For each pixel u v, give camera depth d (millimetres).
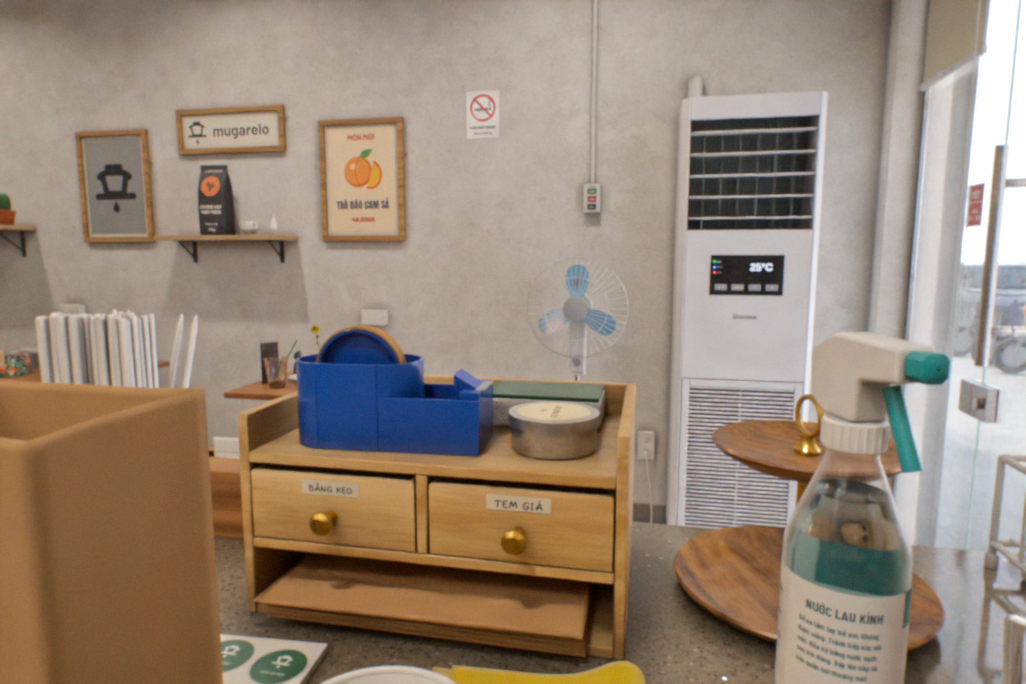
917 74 2357
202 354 3258
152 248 3240
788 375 2383
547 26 2704
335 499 519
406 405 521
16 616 237
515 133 2788
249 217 3105
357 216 2978
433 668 471
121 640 269
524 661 484
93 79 3188
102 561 258
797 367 2373
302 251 3070
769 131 2317
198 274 3204
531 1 2705
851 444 346
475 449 516
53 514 233
